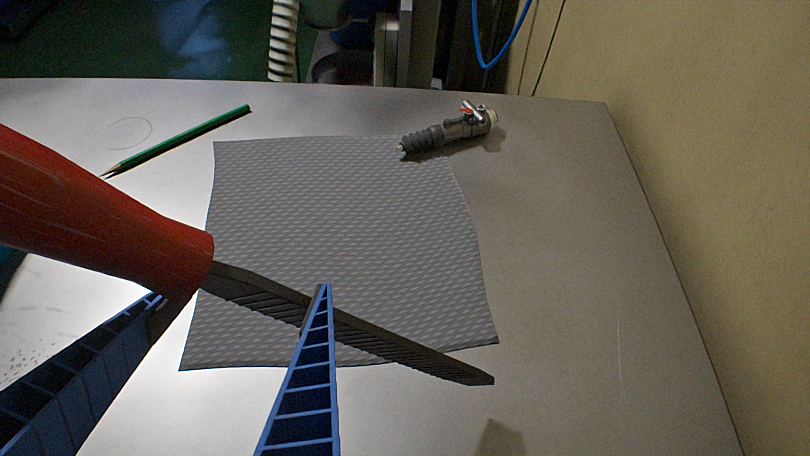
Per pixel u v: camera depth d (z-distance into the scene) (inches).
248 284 6.51
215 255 15.31
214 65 85.27
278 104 20.53
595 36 24.66
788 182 11.88
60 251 4.94
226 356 13.17
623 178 18.84
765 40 12.69
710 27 15.21
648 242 16.78
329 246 15.81
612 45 22.66
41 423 4.18
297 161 18.29
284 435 4.52
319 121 19.93
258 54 88.22
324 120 19.99
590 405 12.89
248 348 13.37
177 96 20.57
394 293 14.82
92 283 14.37
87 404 4.89
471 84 63.70
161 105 20.12
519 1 40.28
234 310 14.10
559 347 13.98
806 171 11.28
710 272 15.02
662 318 14.79
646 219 17.49
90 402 4.95
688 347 14.17
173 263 5.75
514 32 31.56
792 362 11.41
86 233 4.97
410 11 33.59
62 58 85.25
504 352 13.79
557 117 21.12
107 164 17.69
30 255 14.85
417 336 13.93
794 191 11.66
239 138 19.00
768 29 12.56
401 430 12.22
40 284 14.20
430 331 14.06
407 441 12.05
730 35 14.21
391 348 9.00
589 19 25.46
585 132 20.57
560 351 13.90
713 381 13.48
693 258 15.97
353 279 15.05
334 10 38.10
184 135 18.58
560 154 19.51
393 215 16.83
